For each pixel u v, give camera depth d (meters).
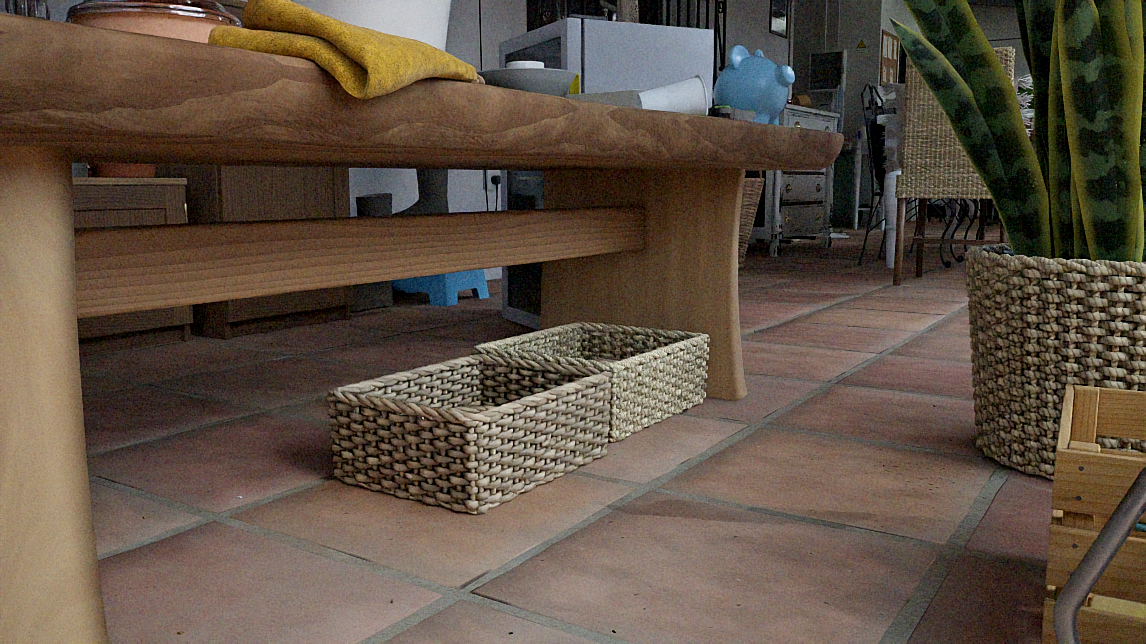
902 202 3.849
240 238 1.092
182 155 0.934
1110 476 0.768
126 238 0.974
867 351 2.403
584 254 1.729
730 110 1.706
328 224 1.204
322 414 1.754
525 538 1.139
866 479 1.366
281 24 0.791
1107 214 1.299
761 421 1.703
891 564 1.059
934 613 0.939
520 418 1.271
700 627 0.910
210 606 0.957
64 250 0.730
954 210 4.654
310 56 0.787
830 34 9.319
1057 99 1.399
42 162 0.706
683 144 1.424
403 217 1.322
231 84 0.722
